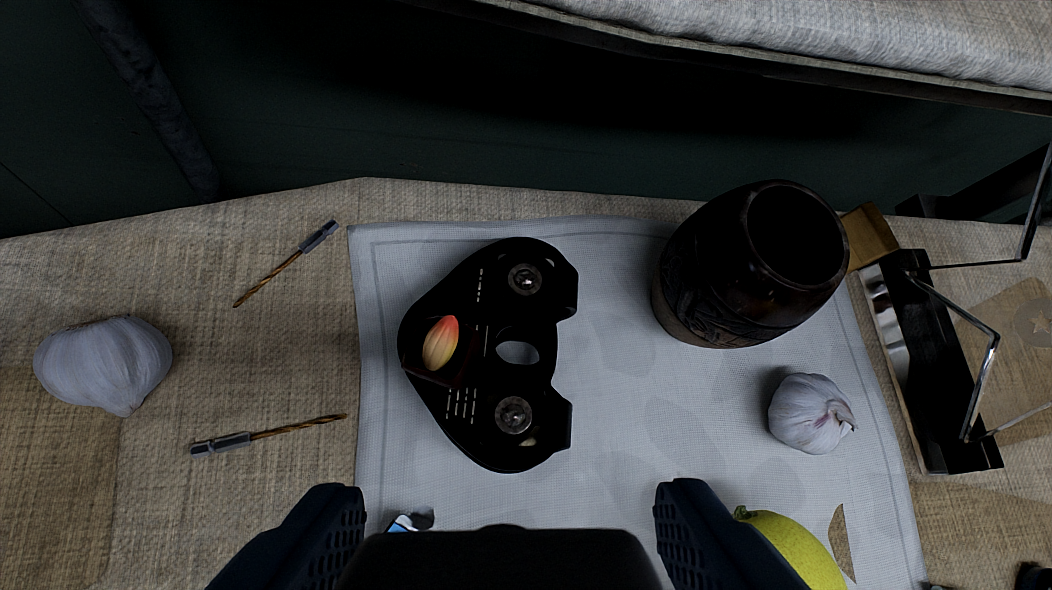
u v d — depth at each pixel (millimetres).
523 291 310
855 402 384
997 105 312
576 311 326
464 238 355
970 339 430
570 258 369
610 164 603
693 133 559
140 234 309
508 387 291
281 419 295
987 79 284
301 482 287
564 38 250
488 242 358
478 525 299
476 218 363
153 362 258
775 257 333
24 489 257
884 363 404
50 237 299
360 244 337
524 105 502
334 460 294
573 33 248
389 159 569
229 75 445
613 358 352
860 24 252
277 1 383
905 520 363
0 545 248
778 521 280
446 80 466
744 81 490
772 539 270
